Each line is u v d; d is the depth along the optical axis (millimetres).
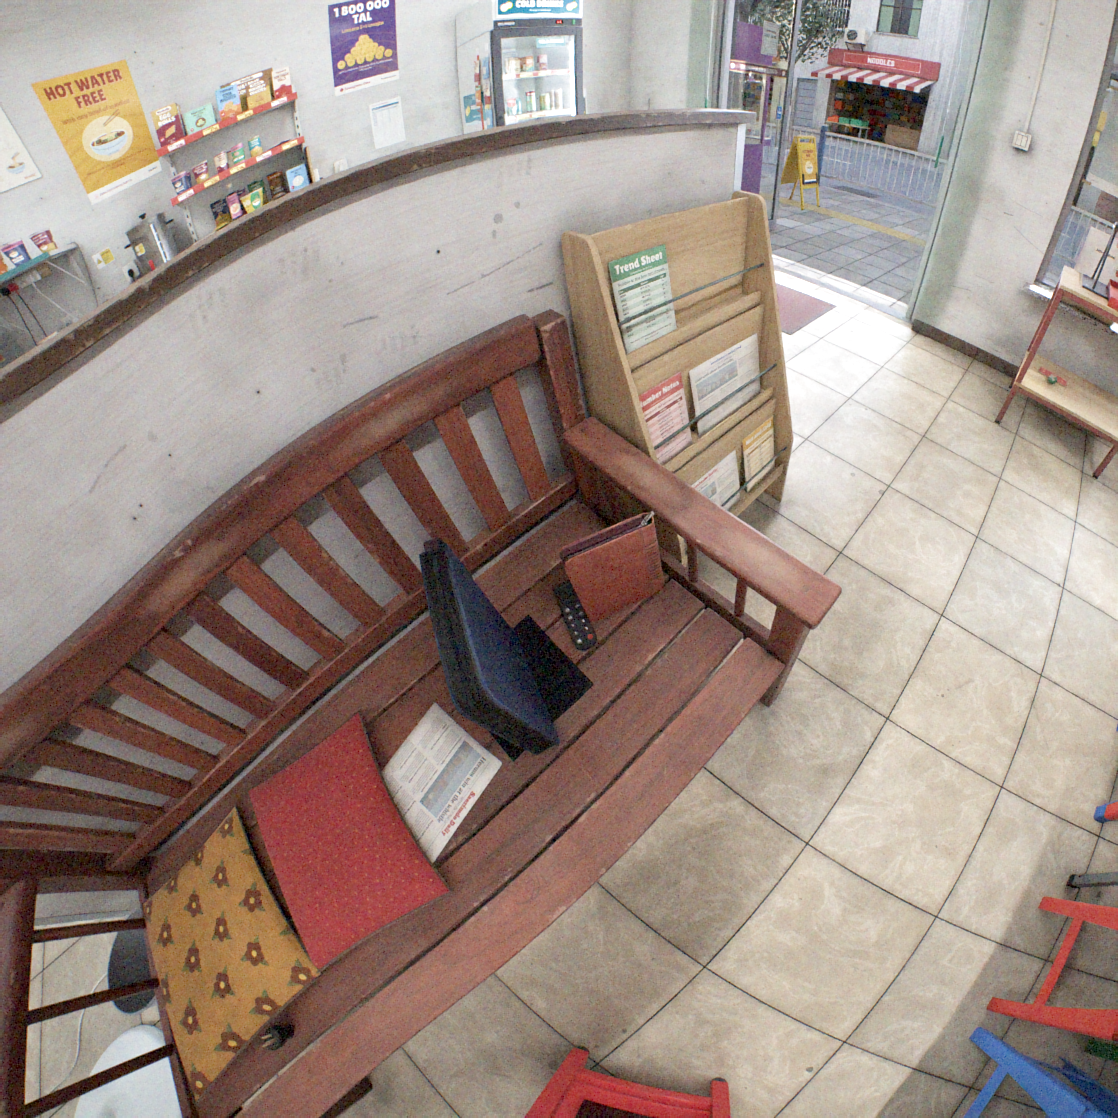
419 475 663
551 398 855
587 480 1036
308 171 1402
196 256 233
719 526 763
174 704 264
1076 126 1506
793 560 727
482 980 320
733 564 713
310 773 444
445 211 543
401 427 586
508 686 545
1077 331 2074
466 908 413
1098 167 1634
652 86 2767
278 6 670
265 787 382
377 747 572
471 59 1672
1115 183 1621
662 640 845
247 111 823
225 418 359
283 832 335
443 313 630
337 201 391
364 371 551
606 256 779
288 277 379
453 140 482
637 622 866
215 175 839
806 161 4497
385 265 505
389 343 570
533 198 658
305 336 440
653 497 795
